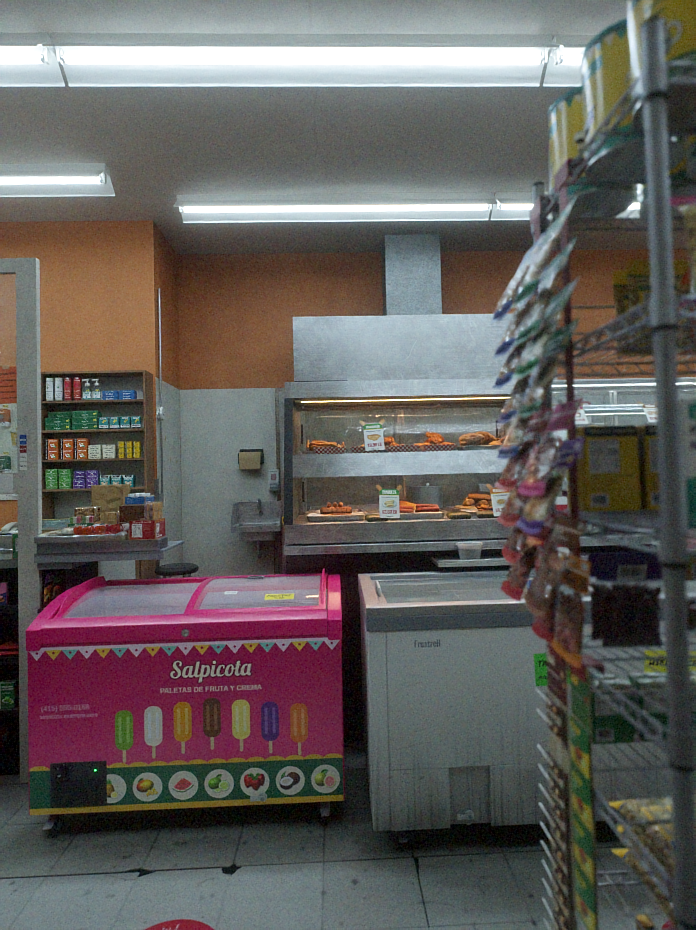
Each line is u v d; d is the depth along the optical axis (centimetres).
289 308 562.1
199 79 297.8
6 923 172.9
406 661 198.0
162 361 501.7
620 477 108.9
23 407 258.4
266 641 215.3
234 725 213.9
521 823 197.7
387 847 203.5
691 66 74.8
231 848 205.1
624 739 110.4
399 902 177.3
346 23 278.0
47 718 211.5
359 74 299.3
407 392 297.3
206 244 537.6
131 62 284.3
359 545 273.5
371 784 199.8
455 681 198.4
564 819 105.8
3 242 479.5
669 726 74.1
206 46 272.0
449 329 465.9
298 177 420.8
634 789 199.5
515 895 179.0
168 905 178.5
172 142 372.9
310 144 379.1
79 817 226.3
